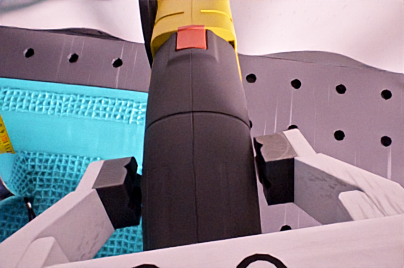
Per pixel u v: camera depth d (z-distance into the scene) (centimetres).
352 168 6.8
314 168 7.2
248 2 23.0
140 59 31.6
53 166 29.1
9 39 31.9
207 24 11.0
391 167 29.8
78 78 31.2
